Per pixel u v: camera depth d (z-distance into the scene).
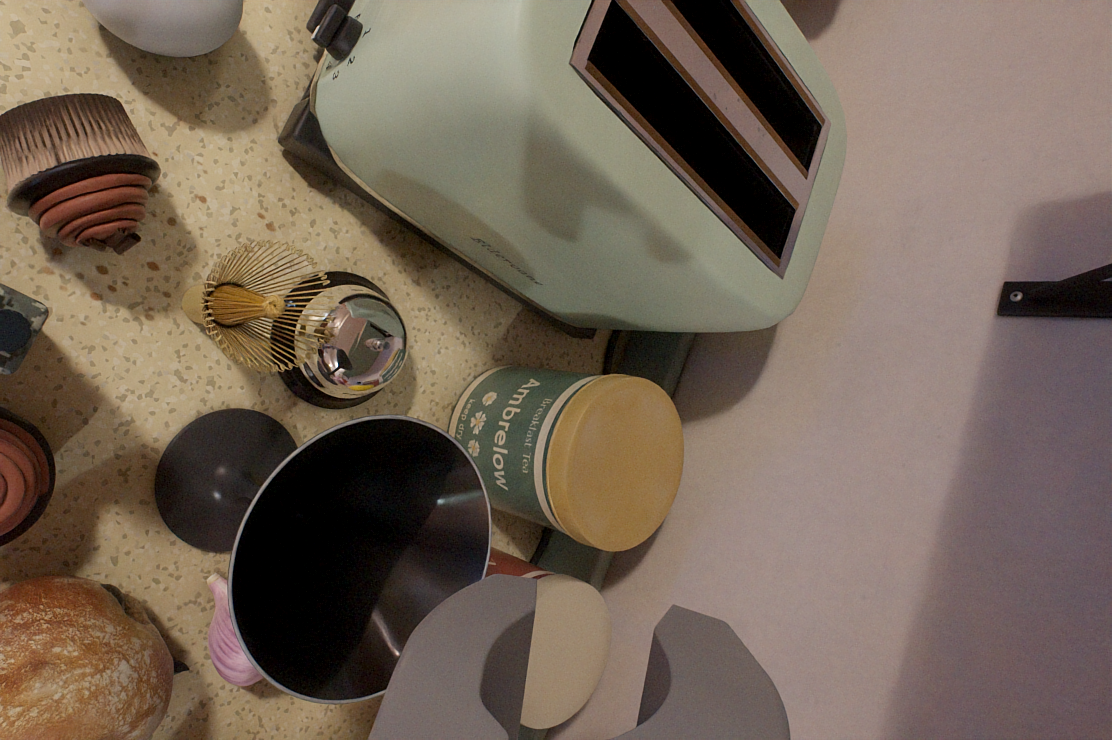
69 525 0.366
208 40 0.351
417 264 0.489
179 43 0.344
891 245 0.524
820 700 0.417
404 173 0.388
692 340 0.597
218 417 0.407
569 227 0.375
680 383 0.594
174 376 0.395
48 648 0.309
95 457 0.372
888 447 0.459
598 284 0.435
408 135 0.354
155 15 0.327
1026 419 0.413
